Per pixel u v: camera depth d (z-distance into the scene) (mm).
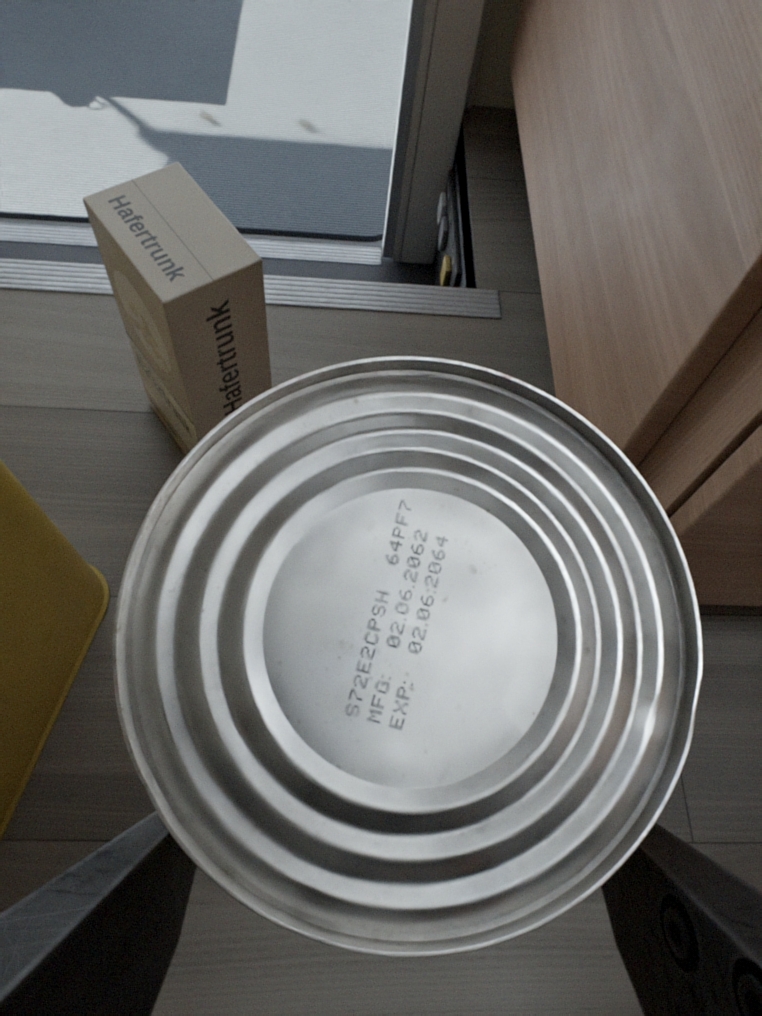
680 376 335
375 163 2005
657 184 362
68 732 452
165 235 390
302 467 99
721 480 326
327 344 614
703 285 313
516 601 97
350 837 89
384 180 1976
